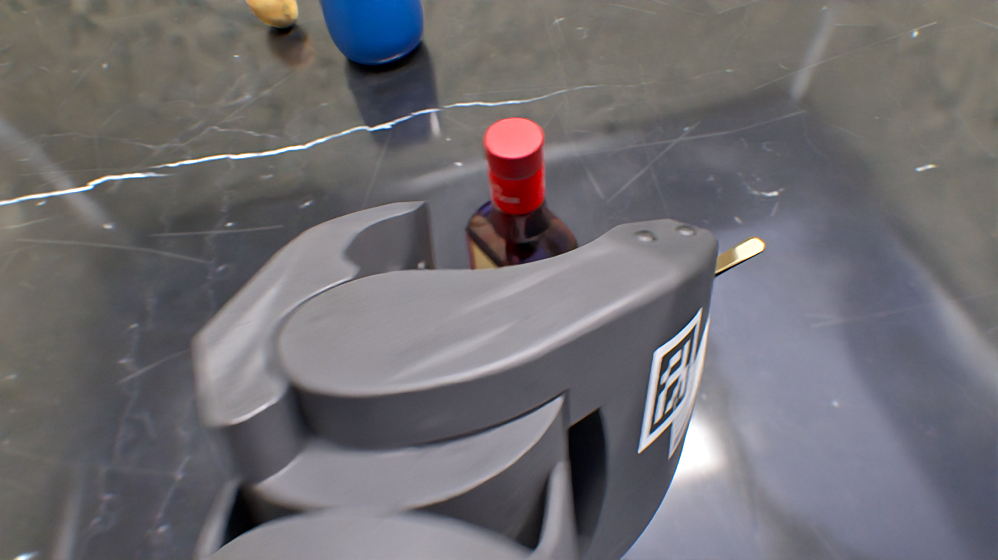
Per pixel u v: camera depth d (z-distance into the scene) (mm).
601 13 520
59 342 364
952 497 276
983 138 403
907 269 348
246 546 74
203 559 83
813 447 294
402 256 168
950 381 308
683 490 287
